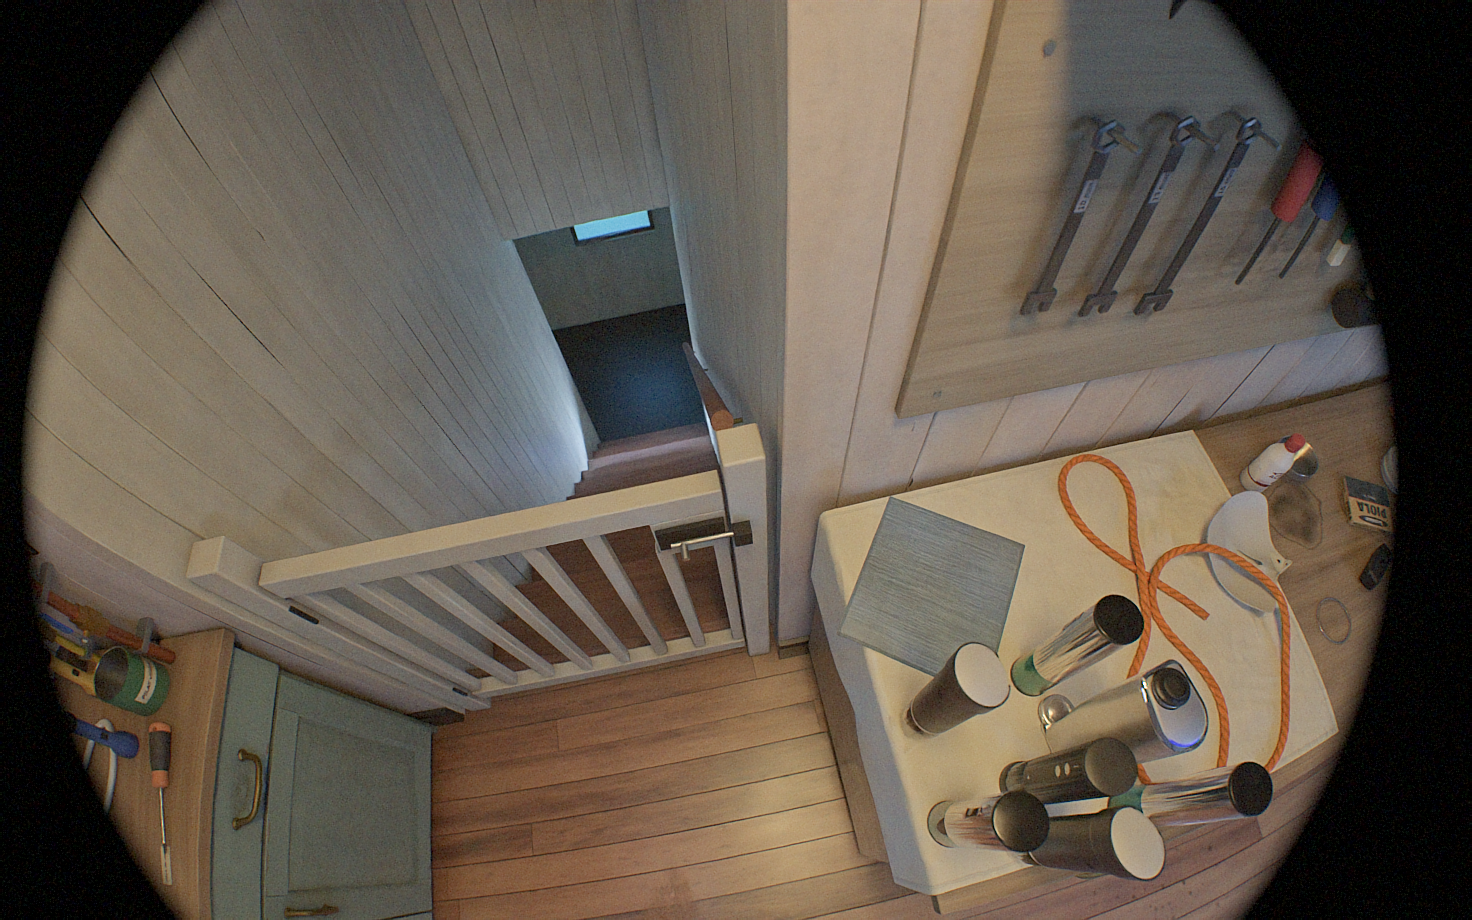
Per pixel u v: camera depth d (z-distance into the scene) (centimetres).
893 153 44.1
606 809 147.9
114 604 79.5
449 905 138.5
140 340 77.7
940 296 55.6
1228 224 52.6
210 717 83.4
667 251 522.7
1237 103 40.7
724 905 134.6
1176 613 75.8
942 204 48.8
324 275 133.6
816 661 143.7
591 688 163.8
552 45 233.3
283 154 121.4
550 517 86.3
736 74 55.9
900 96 40.3
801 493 87.8
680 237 264.4
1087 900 125.7
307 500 114.2
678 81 117.9
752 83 49.7
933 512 87.2
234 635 92.8
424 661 127.1
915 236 51.3
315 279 129.3
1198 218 48.6
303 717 107.4
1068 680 73.4
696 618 134.5
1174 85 39.4
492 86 242.3
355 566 85.5
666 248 519.9
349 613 103.3
